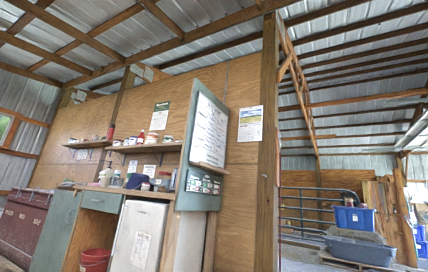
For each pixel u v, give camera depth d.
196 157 1.477
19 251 2.108
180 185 1.319
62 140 3.745
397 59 4.043
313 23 2.810
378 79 4.976
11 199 2.627
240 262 1.549
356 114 6.174
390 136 6.598
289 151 8.765
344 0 2.374
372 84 5.223
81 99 4.867
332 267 3.263
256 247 1.526
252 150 1.793
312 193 7.996
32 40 3.151
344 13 2.619
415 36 3.329
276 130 1.767
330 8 2.451
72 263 1.688
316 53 3.638
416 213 6.357
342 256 3.354
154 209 1.352
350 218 3.776
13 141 3.800
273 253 1.464
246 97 2.005
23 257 2.032
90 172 2.951
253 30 2.903
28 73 4.027
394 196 4.293
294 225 7.955
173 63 3.754
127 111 2.976
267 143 1.744
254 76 2.038
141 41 3.098
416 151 6.890
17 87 3.898
